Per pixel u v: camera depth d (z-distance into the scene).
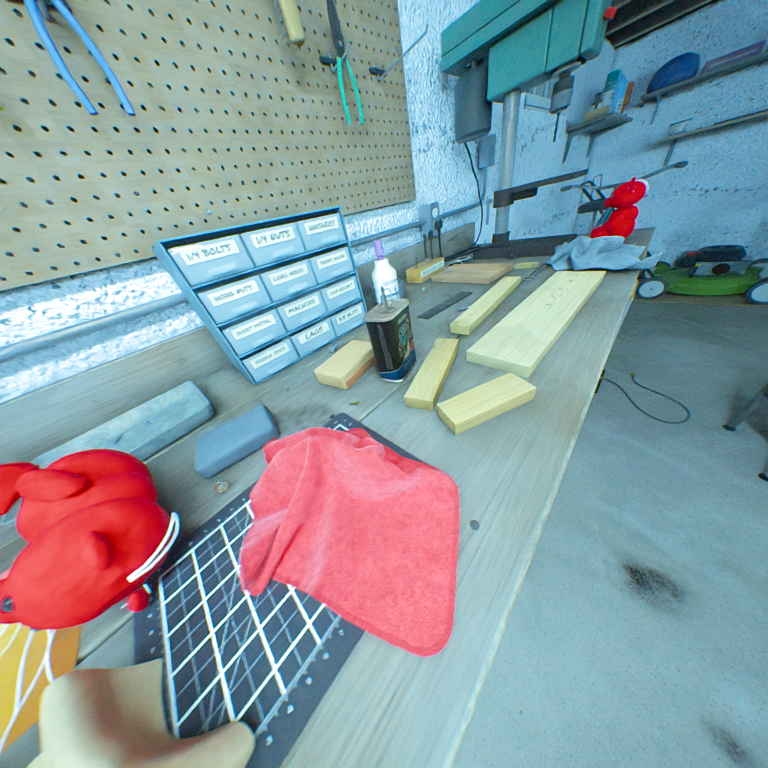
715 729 0.523
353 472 0.205
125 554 0.159
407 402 0.301
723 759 0.496
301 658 0.141
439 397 0.309
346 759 0.113
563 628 0.681
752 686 0.554
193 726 0.129
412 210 0.846
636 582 0.725
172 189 0.422
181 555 0.206
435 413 0.287
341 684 0.132
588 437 1.141
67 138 0.321
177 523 0.199
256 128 0.456
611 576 0.746
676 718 0.541
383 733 0.117
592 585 0.739
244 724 0.120
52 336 0.359
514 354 0.321
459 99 0.715
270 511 0.220
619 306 0.403
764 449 0.947
